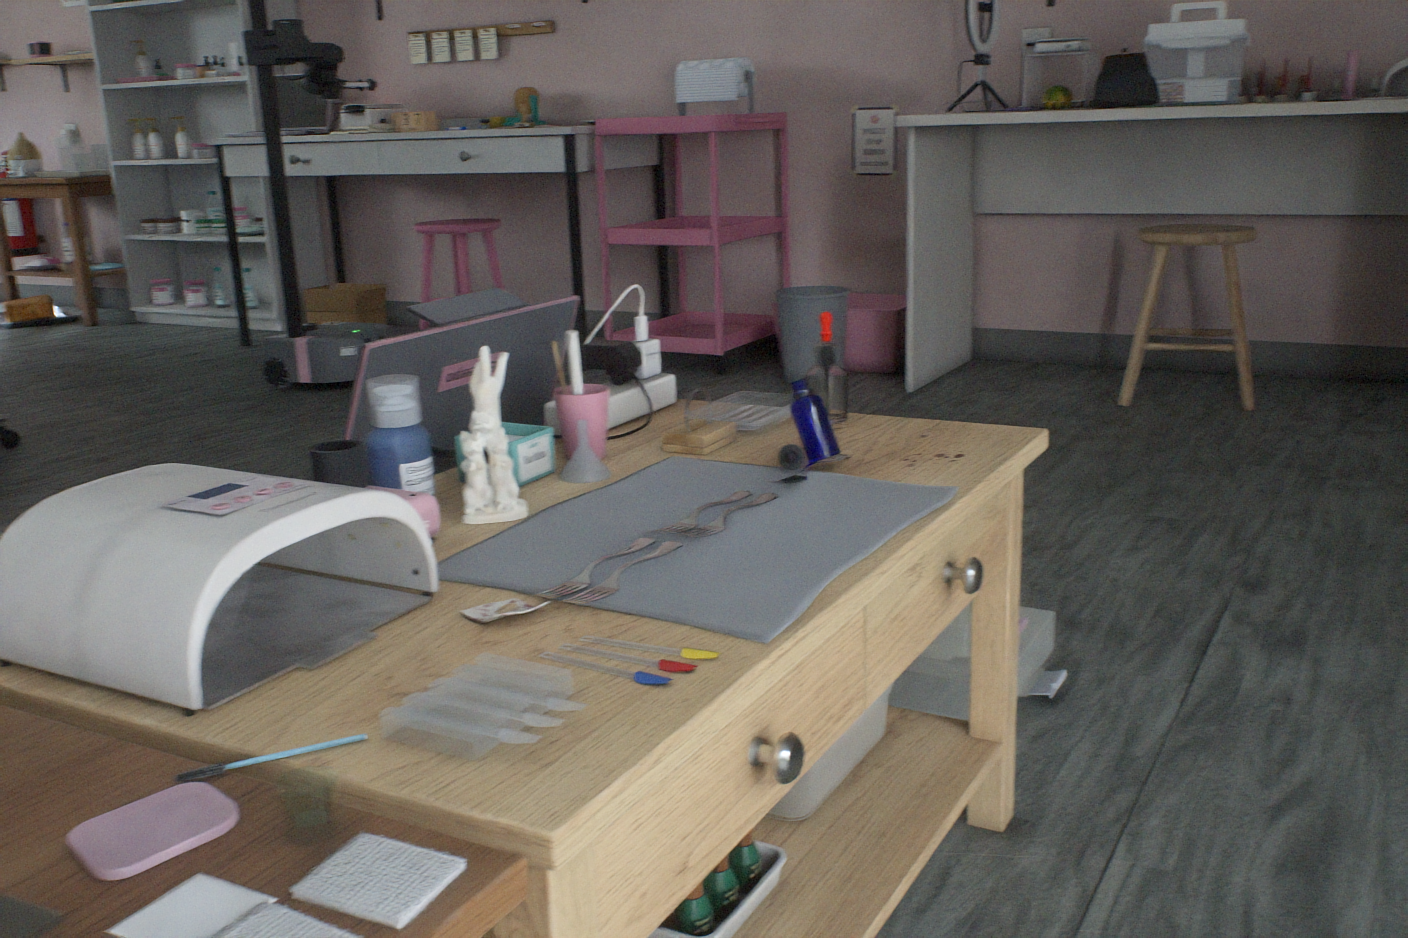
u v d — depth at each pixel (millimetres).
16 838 648
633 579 974
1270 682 1820
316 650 858
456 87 4933
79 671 818
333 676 827
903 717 1508
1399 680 1812
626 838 744
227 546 789
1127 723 1715
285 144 4629
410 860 607
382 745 732
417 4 4925
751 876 1165
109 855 619
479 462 1127
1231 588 2172
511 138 4165
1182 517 2549
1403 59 3458
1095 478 2834
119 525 837
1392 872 1368
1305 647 1931
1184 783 1560
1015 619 1425
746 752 871
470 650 860
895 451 1319
